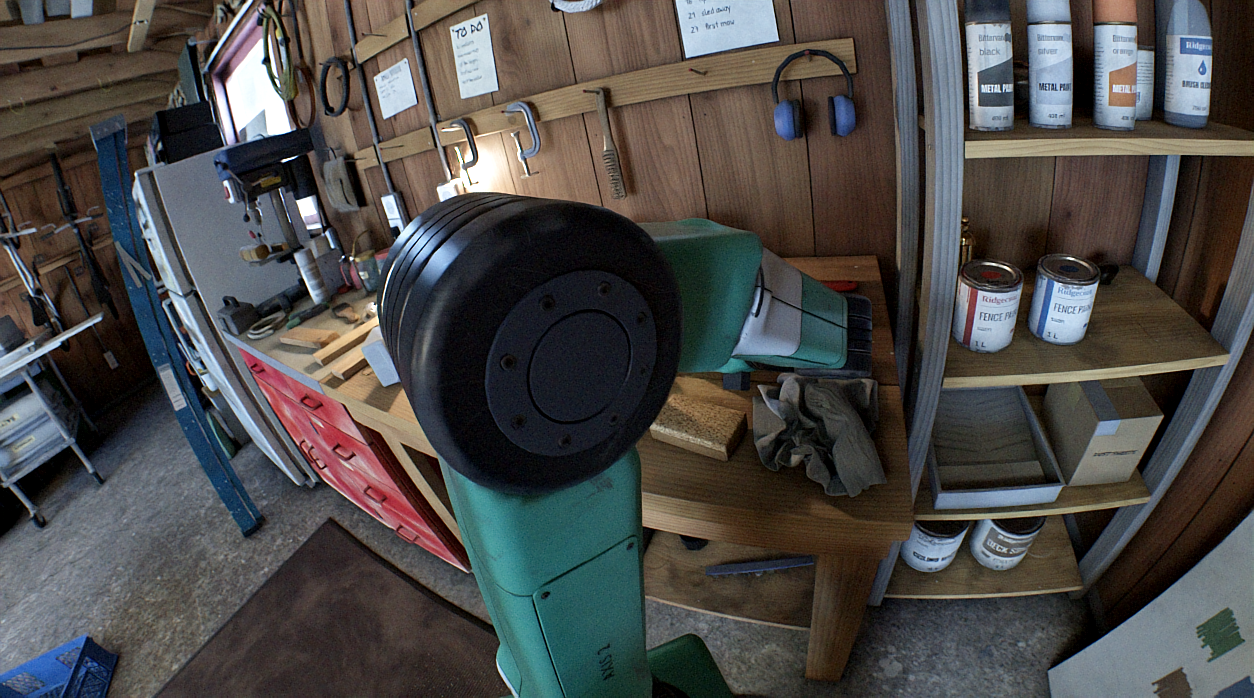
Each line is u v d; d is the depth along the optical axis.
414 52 1.094
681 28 0.845
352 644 0.812
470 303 0.099
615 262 0.130
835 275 0.848
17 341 0.942
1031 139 0.421
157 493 1.237
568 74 0.972
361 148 1.335
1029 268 0.792
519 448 0.112
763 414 0.522
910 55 0.676
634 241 0.134
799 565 0.799
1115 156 0.639
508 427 0.108
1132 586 0.512
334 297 1.237
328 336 0.899
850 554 0.416
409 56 1.106
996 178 0.755
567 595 0.141
